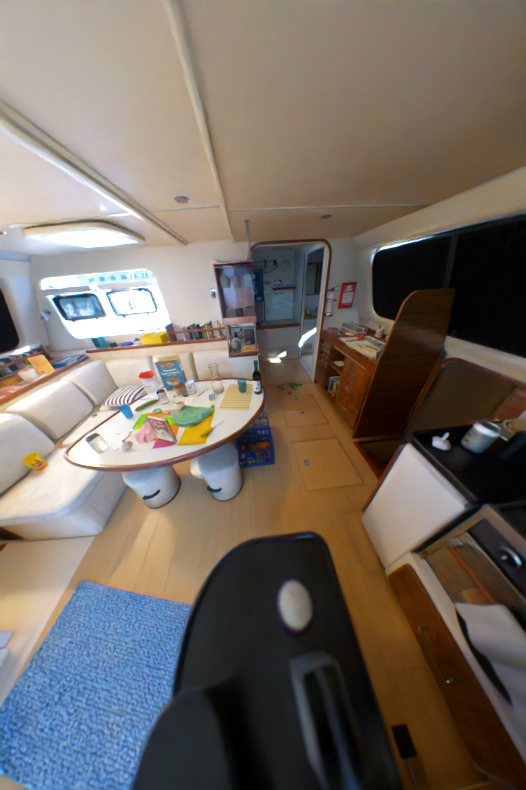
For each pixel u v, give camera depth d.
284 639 0.335
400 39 0.310
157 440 1.076
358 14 0.276
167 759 0.178
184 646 0.332
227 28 0.288
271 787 0.224
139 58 0.336
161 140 0.541
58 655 0.797
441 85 0.392
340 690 0.232
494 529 0.481
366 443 1.822
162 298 2.028
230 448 1.342
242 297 1.644
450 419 1.725
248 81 0.374
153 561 1.099
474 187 0.873
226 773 0.171
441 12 0.272
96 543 1.193
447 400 1.576
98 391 1.918
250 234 1.552
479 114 0.467
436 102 0.434
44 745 0.611
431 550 0.677
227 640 0.338
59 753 0.599
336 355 2.178
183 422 1.169
